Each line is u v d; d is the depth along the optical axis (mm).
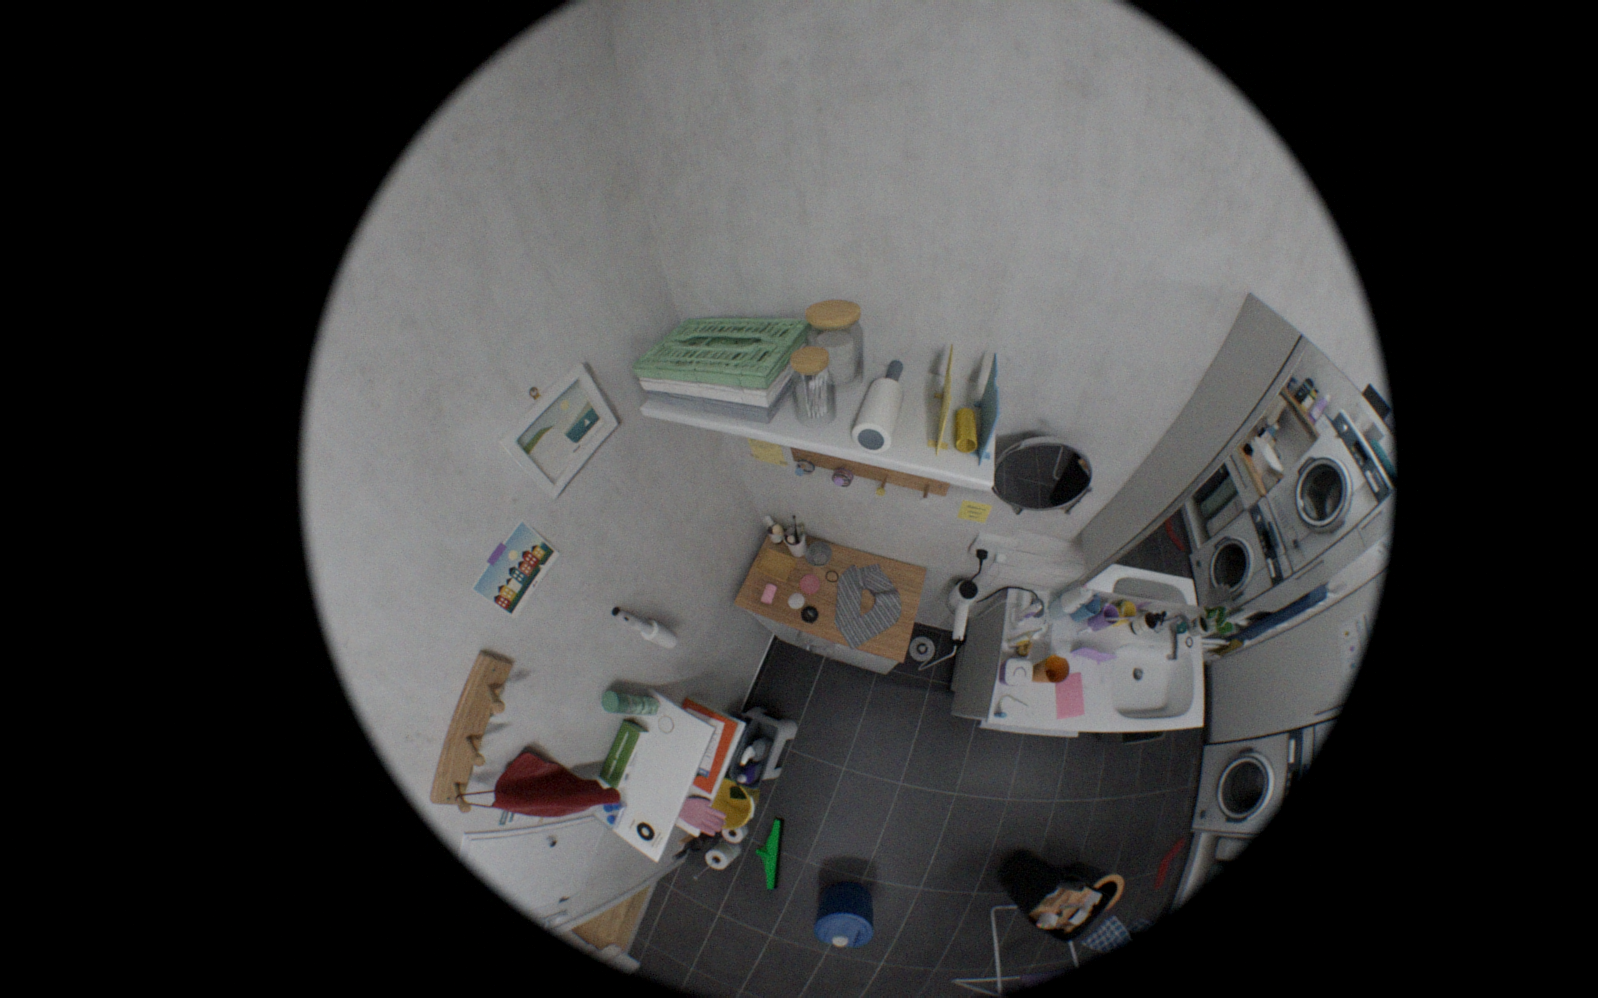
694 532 850
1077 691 758
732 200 389
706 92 243
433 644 186
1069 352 416
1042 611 940
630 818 441
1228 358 260
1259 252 147
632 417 565
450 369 209
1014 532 801
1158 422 421
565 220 289
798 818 1066
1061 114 180
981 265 375
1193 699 610
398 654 122
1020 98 184
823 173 334
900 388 445
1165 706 699
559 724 401
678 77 218
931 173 299
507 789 204
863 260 425
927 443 434
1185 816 576
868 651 935
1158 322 313
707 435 822
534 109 132
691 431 755
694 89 238
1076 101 158
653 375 456
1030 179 261
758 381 411
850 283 461
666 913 533
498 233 202
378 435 122
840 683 1556
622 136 287
